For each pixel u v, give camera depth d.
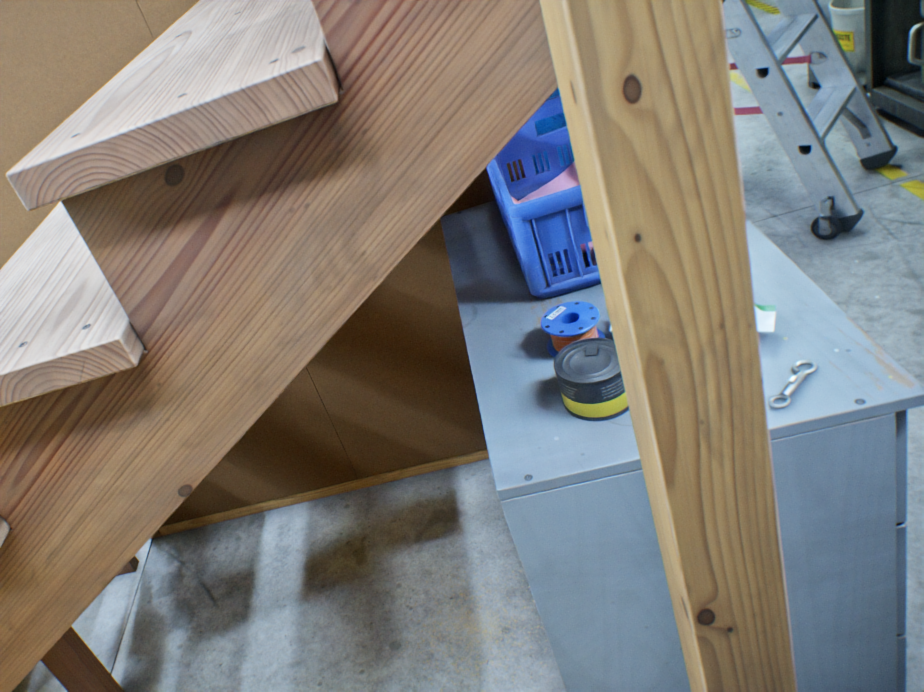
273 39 0.716
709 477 0.635
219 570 1.983
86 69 1.507
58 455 0.833
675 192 0.510
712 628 0.730
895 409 0.798
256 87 0.587
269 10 0.904
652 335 0.568
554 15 0.494
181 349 0.753
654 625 0.990
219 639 1.794
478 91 0.611
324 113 0.626
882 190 2.323
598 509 0.891
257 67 0.626
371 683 1.559
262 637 1.754
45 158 0.628
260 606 1.833
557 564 0.941
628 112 0.485
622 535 0.910
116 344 0.721
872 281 2.011
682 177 0.505
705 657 0.753
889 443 0.821
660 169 0.503
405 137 0.633
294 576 1.874
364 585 1.774
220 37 0.860
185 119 0.603
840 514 0.876
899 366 0.826
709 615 0.721
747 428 0.607
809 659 1.009
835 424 0.812
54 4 1.447
